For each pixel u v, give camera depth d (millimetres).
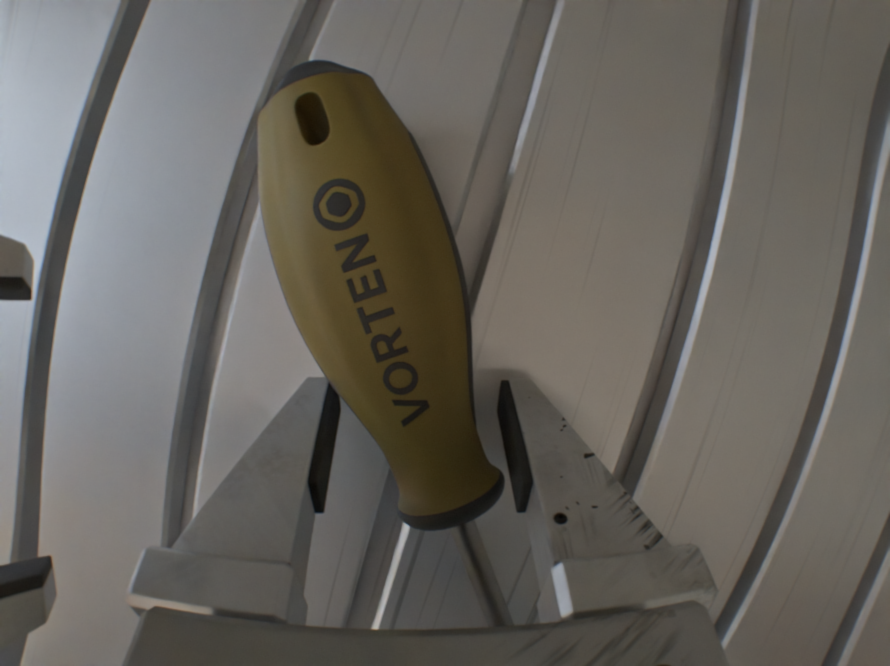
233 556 70
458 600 129
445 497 97
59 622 127
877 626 137
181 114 116
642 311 124
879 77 130
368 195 85
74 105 114
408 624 130
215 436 124
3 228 116
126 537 125
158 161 117
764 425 128
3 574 53
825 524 132
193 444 136
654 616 50
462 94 118
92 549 125
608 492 87
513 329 124
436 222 93
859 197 132
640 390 126
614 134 120
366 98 91
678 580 68
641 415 139
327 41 116
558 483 89
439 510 96
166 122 116
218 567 66
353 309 87
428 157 120
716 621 144
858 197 132
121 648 129
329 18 115
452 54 117
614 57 119
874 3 119
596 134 120
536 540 86
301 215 86
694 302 128
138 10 119
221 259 126
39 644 128
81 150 119
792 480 135
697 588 66
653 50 119
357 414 99
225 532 74
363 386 92
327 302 87
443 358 93
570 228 122
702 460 128
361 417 99
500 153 132
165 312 121
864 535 134
